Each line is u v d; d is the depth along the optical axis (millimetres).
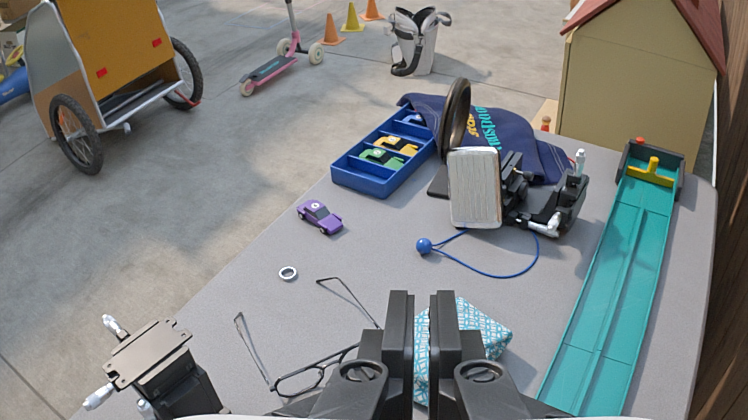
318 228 809
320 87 2848
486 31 3429
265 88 2874
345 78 2920
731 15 2429
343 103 2697
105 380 1458
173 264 1848
